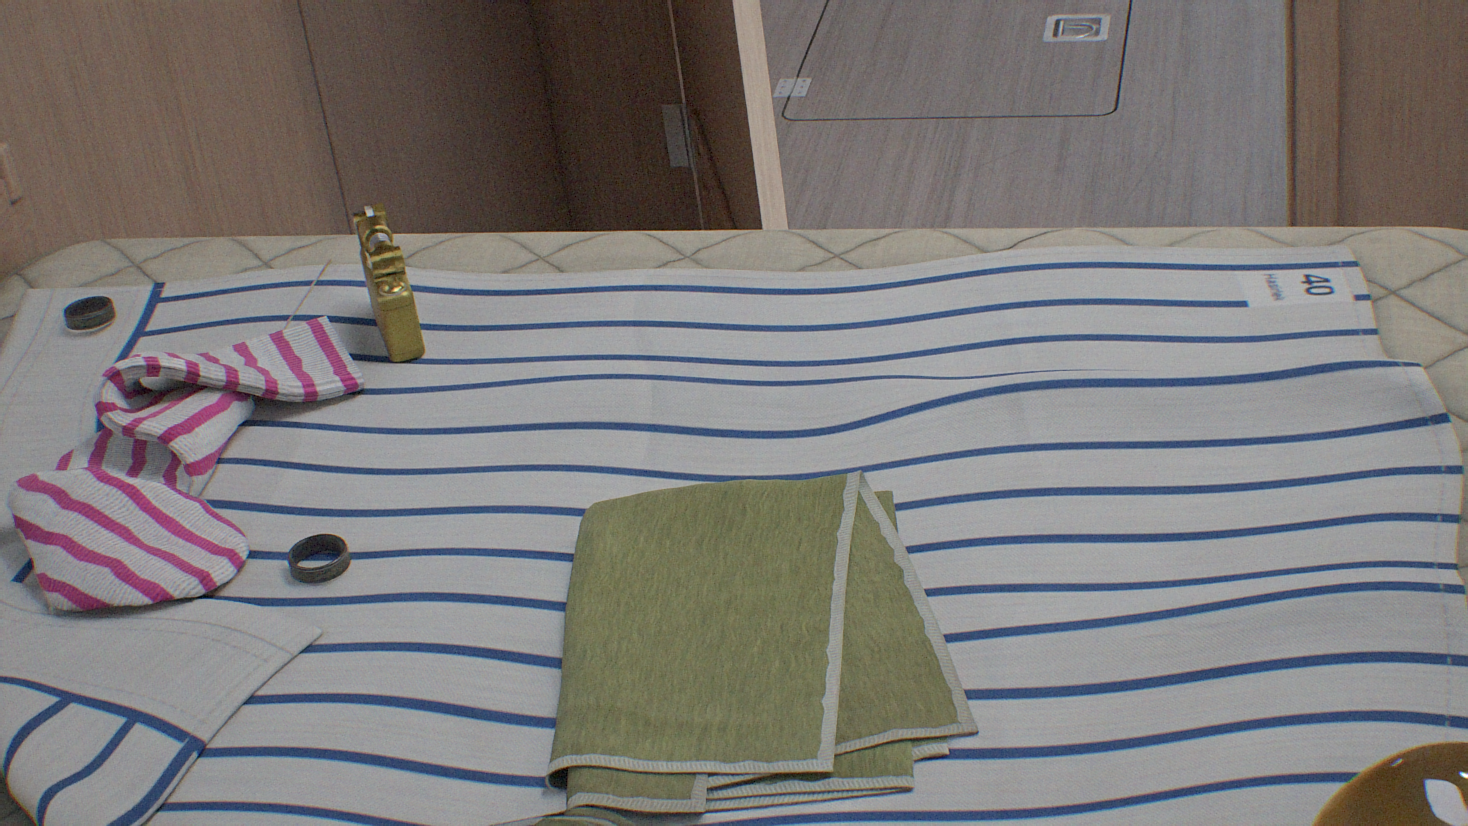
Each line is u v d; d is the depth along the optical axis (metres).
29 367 1.086
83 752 0.839
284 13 1.759
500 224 2.247
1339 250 1.032
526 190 2.321
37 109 1.409
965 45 2.984
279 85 1.753
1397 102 2.211
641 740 0.801
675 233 1.139
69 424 1.041
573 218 2.465
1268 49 2.876
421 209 2.044
